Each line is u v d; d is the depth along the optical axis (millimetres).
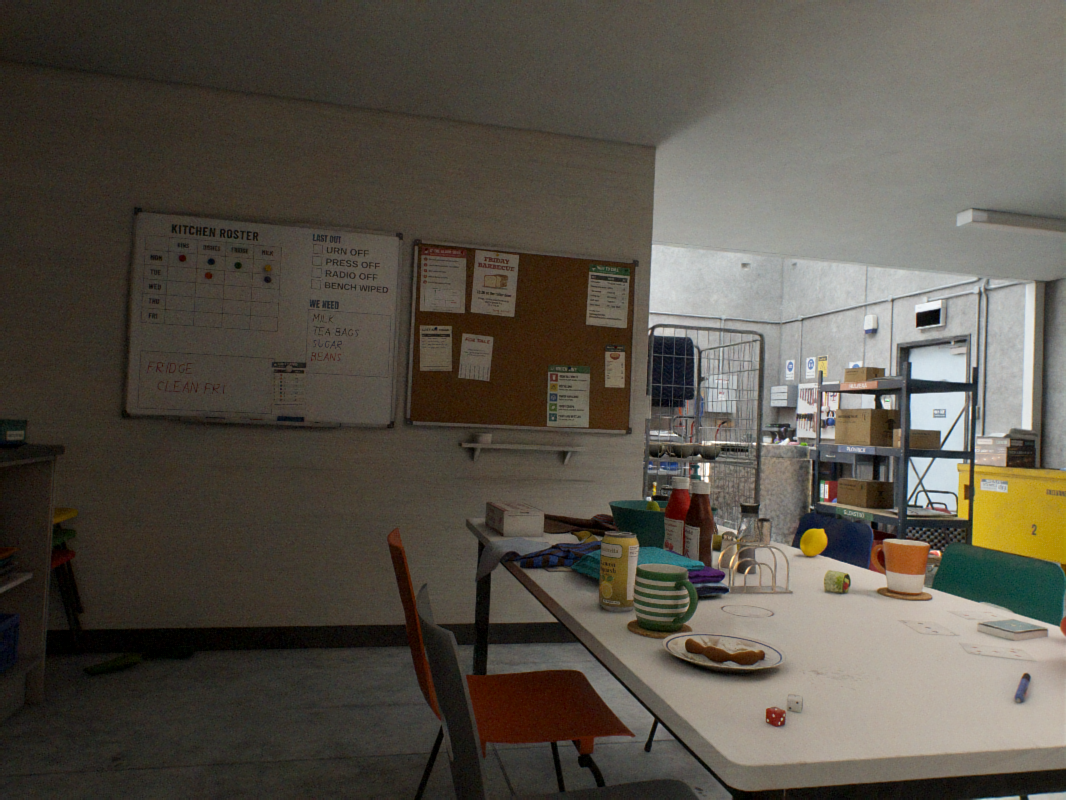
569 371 3706
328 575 3453
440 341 3567
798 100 3235
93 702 2696
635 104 3347
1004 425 6925
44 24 2869
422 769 2292
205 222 3345
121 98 3287
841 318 9342
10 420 2515
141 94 3306
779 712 820
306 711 2699
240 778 2185
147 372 3284
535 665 3327
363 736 2510
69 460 3222
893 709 888
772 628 1235
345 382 3470
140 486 3282
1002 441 5826
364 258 3497
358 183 3508
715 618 1285
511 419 3639
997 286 7045
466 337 3595
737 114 3405
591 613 1282
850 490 5309
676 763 2410
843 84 3071
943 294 7727
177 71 3220
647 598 1160
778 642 1153
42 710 2606
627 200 3802
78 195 3244
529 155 3692
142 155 3303
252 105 3408
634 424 3793
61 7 2741
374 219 3522
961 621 1341
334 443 3467
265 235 3401
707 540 1598
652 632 1156
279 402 3404
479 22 2717
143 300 3284
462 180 3617
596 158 3769
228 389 3356
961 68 2897
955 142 3613
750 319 10527
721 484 5630
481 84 3216
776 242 5640
